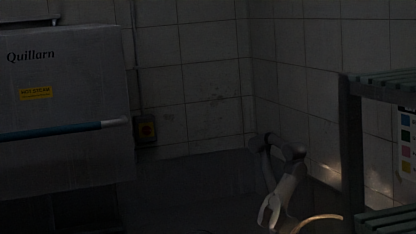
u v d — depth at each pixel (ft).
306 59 8.100
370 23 6.518
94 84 7.000
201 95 9.969
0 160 6.813
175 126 9.916
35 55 6.750
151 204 9.918
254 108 10.212
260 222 7.196
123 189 9.733
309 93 8.148
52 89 6.864
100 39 6.940
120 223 9.890
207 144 10.137
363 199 4.444
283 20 8.636
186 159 9.981
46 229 9.307
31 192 6.974
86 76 6.957
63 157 7.023
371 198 6.974
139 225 9.263
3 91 6.707
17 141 6.837
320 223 8.170
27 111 6.819
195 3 9.695
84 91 6.977
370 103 6.728
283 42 8.735
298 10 8.136
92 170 7.151
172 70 9.753
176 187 10.005
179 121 9.924
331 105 7.600
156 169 9.850
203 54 9.869
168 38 9.650
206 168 10.114
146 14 9.483
